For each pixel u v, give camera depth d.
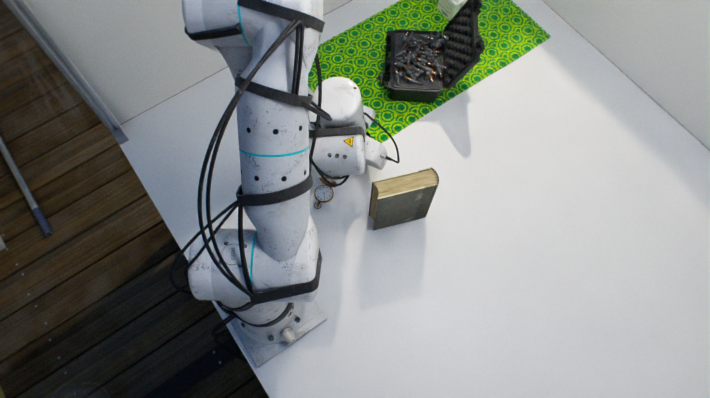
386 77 1.362
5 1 0.917
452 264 1.224
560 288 1.199
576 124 1.380
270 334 1.126
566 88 1.428
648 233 1.253
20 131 2.194
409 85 1.343
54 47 1.050
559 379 1.117
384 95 1.415
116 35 1.154
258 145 0.705
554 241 1.246
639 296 1.190
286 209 0.744
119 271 1.942
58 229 2.012
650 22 1.292
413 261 1.227
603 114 1.393
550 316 1.173
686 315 1.172
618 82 1.436
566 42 1.494
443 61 1.363
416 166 1.330
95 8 1.070
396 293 1.196
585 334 1.156
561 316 1.172
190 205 1.288
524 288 1.199
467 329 1.162
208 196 0.616
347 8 1.548
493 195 1.296
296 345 1.149
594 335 1.155
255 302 0.779
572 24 1.512
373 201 1.177
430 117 1.390
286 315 1.054
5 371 1.794
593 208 1.281
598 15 1.416
